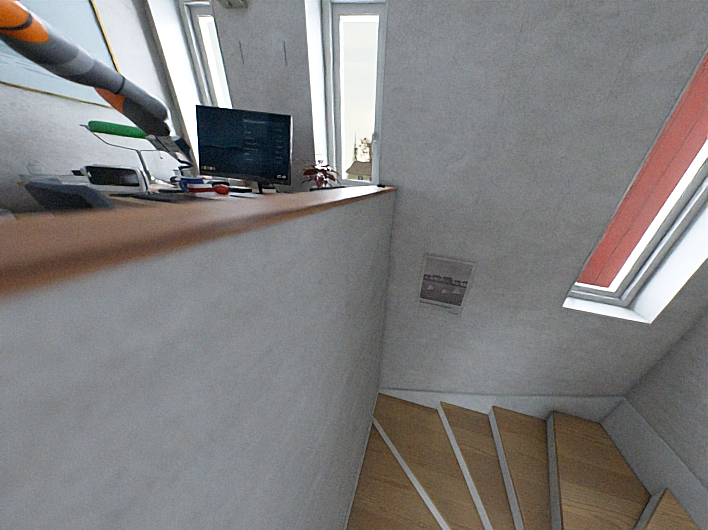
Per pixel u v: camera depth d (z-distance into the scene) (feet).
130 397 0.497
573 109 2.864
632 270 4.074
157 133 2.606
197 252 0.594
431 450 5.225
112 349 0.453
